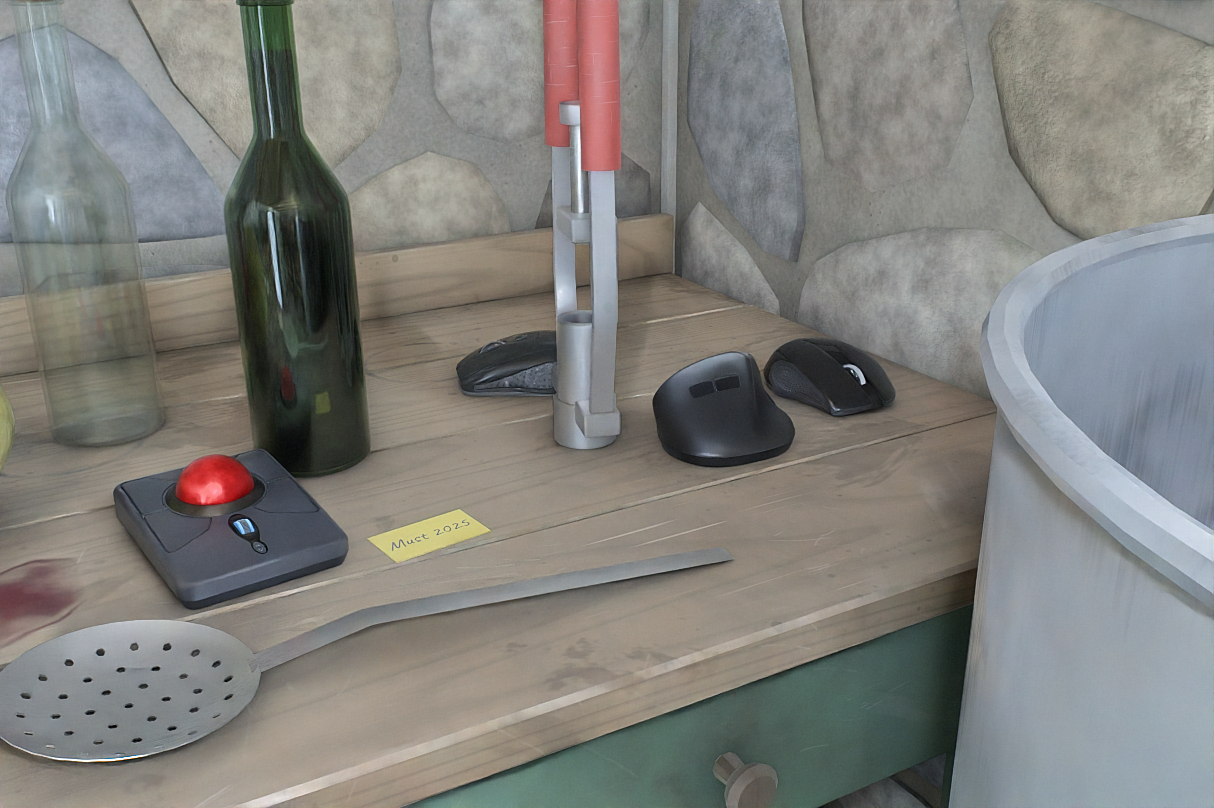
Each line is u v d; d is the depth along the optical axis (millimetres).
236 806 448
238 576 587
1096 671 209
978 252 845
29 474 742
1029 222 808
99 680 516
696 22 1108
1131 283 375
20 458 766
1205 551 172
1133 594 196
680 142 1172
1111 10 721
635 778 581
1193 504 431
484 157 1094
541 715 506
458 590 600
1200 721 182
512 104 1084
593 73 646
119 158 933
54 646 523
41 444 788
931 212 887
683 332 1008
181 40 926
